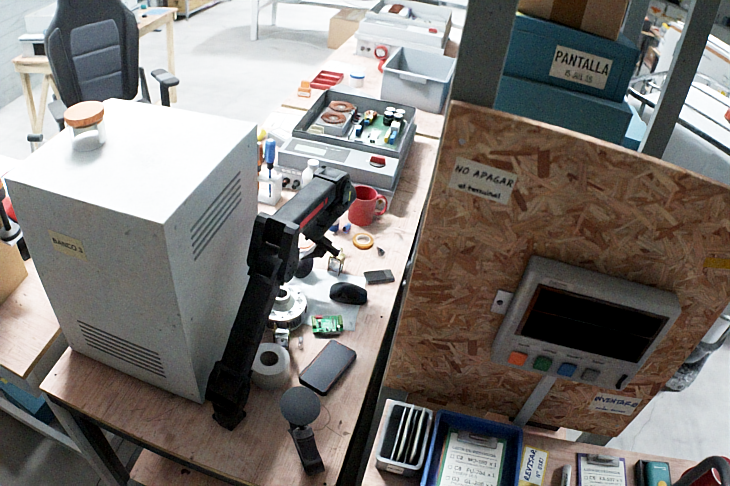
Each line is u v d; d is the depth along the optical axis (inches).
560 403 35.96
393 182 64.02
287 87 166.57
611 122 26.11
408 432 36.82
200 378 39.02
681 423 78.18
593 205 25.34
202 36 204.84
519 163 25.17
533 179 25.50
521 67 26.15
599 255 27.11
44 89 103.82
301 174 64.11
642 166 23.09
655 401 82.09
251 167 39.28
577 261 27.80
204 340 38.25
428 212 28.61
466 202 27.52
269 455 38.21
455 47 122.42
